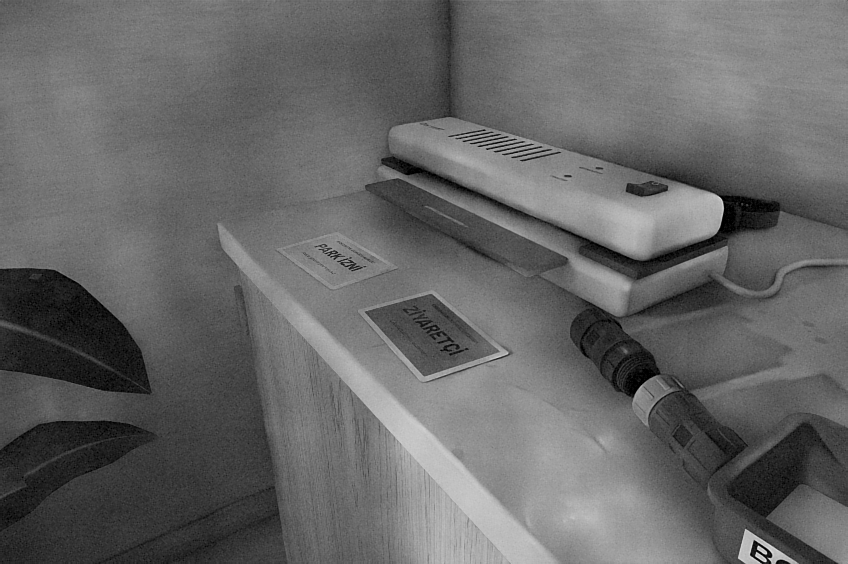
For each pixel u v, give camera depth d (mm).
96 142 824
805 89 604
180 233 927
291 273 531
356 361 411
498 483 311
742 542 254
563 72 859
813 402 361
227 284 997
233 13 857
